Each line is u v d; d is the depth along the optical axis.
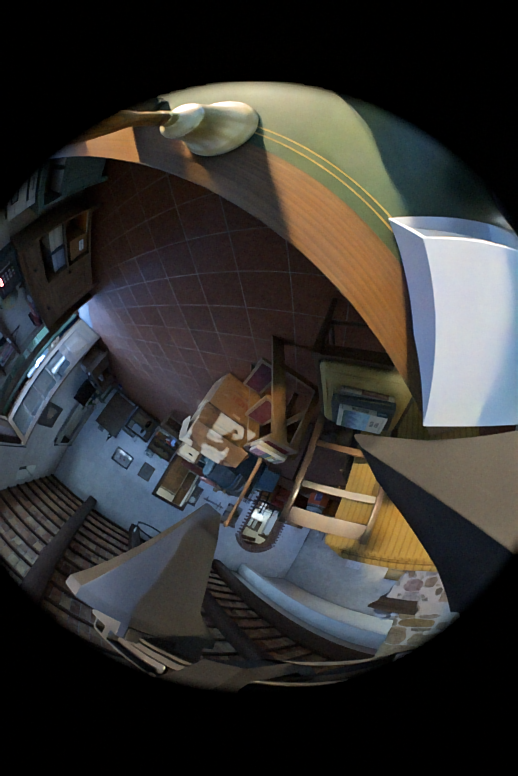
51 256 0.717
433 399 0.088
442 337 0.062
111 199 0.713
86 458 4.563
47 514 1.886
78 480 4.164
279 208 0.129
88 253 1.104
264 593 4.126
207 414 1.684
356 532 0.610
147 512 5.099
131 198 0.717
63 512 2.537
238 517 6.619
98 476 4.619
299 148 0.069
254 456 3.754
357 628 1.416
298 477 0.827
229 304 1.254
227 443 1.619
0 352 0.698
